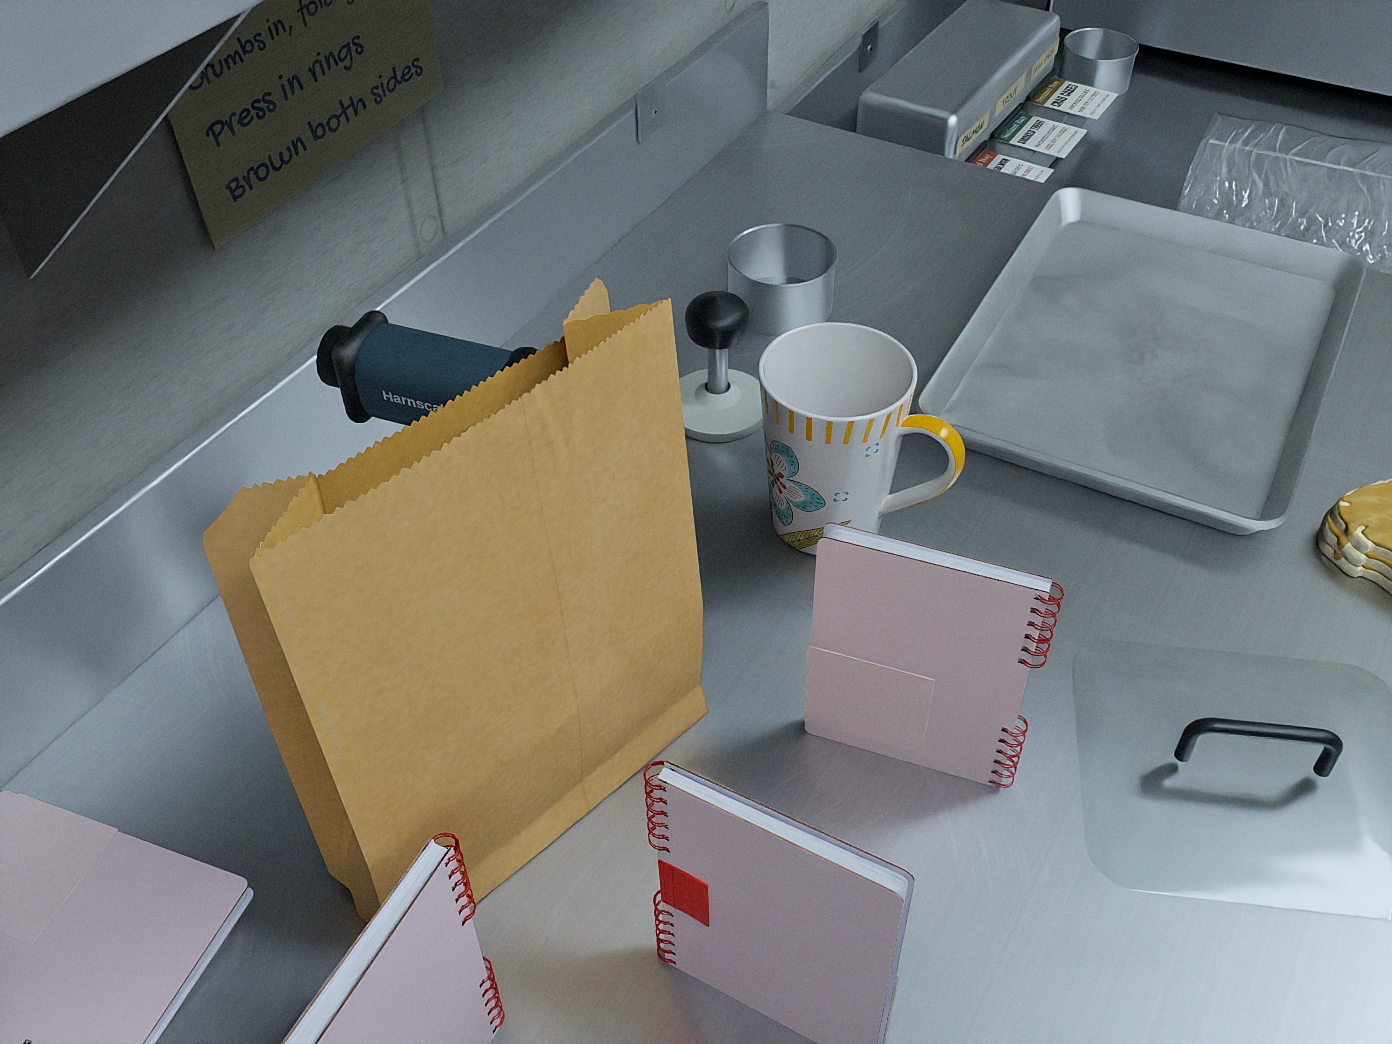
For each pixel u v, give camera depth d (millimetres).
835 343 786
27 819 664
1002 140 1308
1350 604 776
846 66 1345
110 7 339
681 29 1066
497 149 907
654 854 662
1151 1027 596
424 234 870
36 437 659
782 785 691
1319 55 1439
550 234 973
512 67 890
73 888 637
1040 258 1030
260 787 694
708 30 1104
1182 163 1372
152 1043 594
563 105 958
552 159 960
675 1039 595
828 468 746
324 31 725
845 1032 571
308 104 734
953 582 597
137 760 707
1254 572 795
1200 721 672
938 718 666
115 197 650
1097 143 1404
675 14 1049
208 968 622
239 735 718
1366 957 619
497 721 574
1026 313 980
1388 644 754
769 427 756
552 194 957
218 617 780
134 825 679
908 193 1110
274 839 672
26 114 329
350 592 476
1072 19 1548
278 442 793
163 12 354
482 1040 584
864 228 1072
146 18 350
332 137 759
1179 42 1504
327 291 807
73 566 688
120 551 713
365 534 468
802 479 760
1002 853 660
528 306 982
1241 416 893
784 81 1268
